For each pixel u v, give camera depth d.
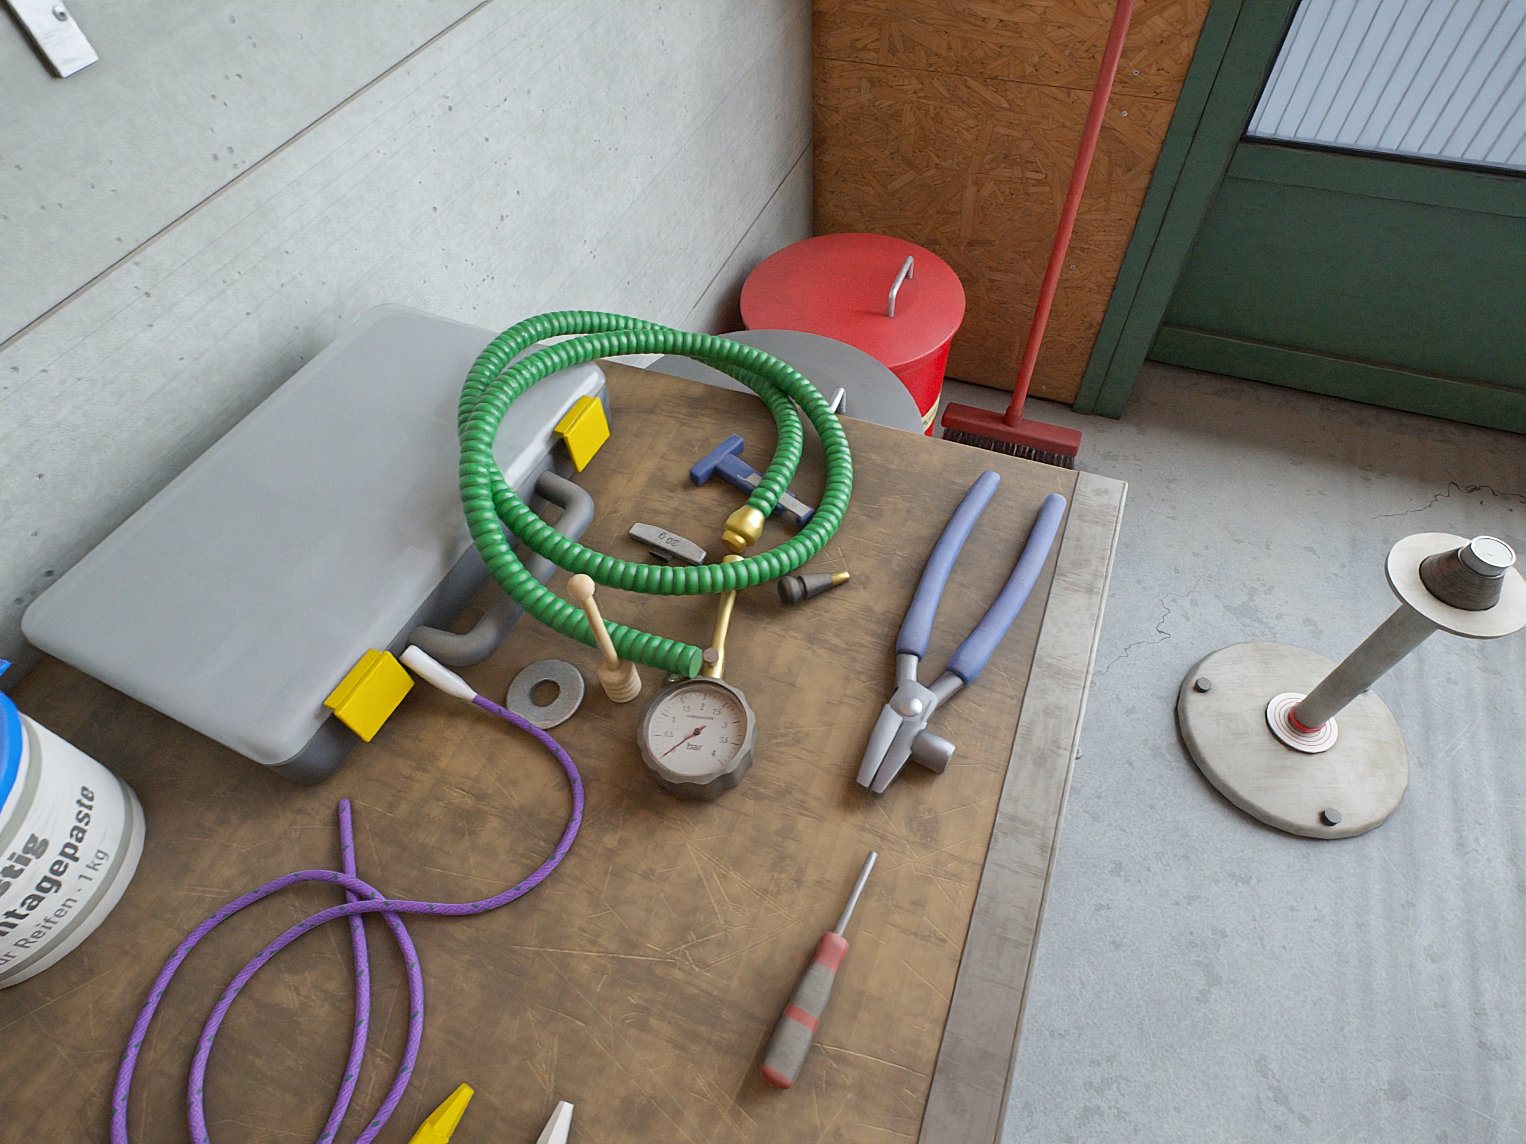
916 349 1.187
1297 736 1.258
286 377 0.611
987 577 0.502
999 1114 0.342
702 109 1.096
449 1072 0.361
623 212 0.984
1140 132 1.306
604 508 0.551
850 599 0.498
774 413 0.576
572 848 0.417
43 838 0.366
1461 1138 1.004
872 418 0.953
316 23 0.557
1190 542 1.552
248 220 0.550
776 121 1.342
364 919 0.401
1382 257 1.512
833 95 1.443
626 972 0.381
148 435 0.527
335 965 0.389
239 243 0.549
